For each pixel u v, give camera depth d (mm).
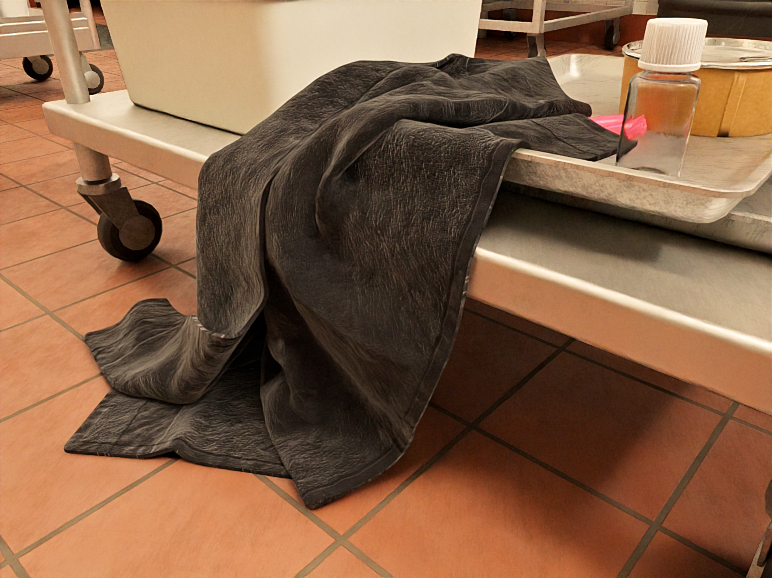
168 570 409
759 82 424
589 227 382
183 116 623
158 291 737
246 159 480
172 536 432
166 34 579
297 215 433
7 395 570
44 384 583
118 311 698
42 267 795
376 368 429
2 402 561
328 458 473
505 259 349
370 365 431
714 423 526
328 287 432
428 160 377
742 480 471
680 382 575
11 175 1113
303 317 464
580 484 469
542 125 429
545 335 645
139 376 546
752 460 489
